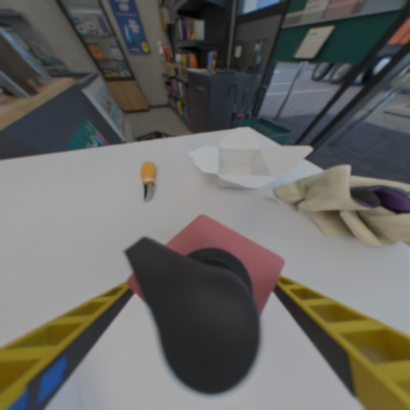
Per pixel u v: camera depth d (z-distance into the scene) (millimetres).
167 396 107
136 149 381
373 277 164
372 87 546
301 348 124
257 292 63
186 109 2089
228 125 1282
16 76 469
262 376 114
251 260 71
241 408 103
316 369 116
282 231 207
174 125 2432
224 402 105
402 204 154
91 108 973
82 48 2088
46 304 146
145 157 352
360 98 589
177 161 340
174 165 328
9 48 567
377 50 466
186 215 226
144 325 135
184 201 248
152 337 129
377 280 162
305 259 179
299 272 168
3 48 538
